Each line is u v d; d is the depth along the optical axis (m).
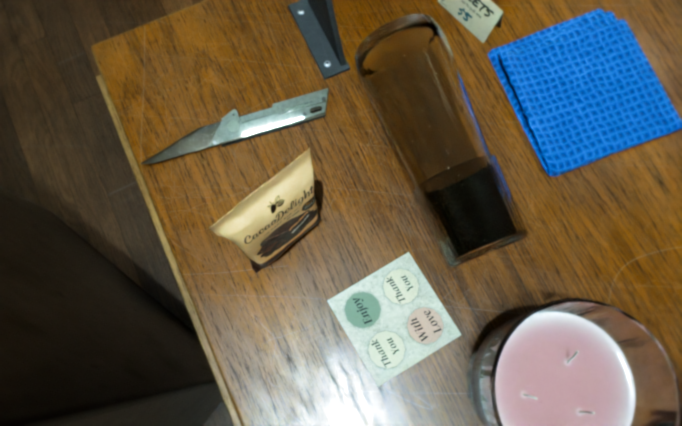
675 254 0.501
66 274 0.958
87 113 1.525
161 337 1.056
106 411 0.584
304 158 0.344
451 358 0.480
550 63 0.534
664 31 0.554
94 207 1.462
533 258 0.500
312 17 0.553
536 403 0.413
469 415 0.469
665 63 0.546
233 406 0.474
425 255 0.501
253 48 0.550
